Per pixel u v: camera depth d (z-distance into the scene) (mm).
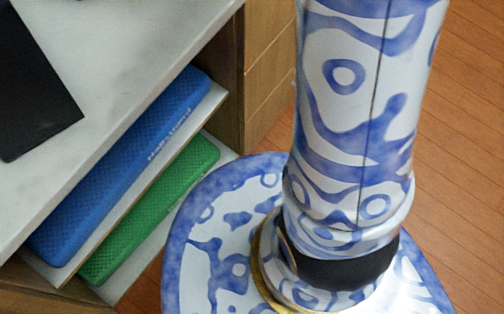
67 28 660
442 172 1513
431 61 273
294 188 362
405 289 620
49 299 814
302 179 349
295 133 335
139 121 976
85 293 1133
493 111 1584
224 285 617
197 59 1039
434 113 1578
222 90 1068
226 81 1033
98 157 622
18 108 525
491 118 1576
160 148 999
